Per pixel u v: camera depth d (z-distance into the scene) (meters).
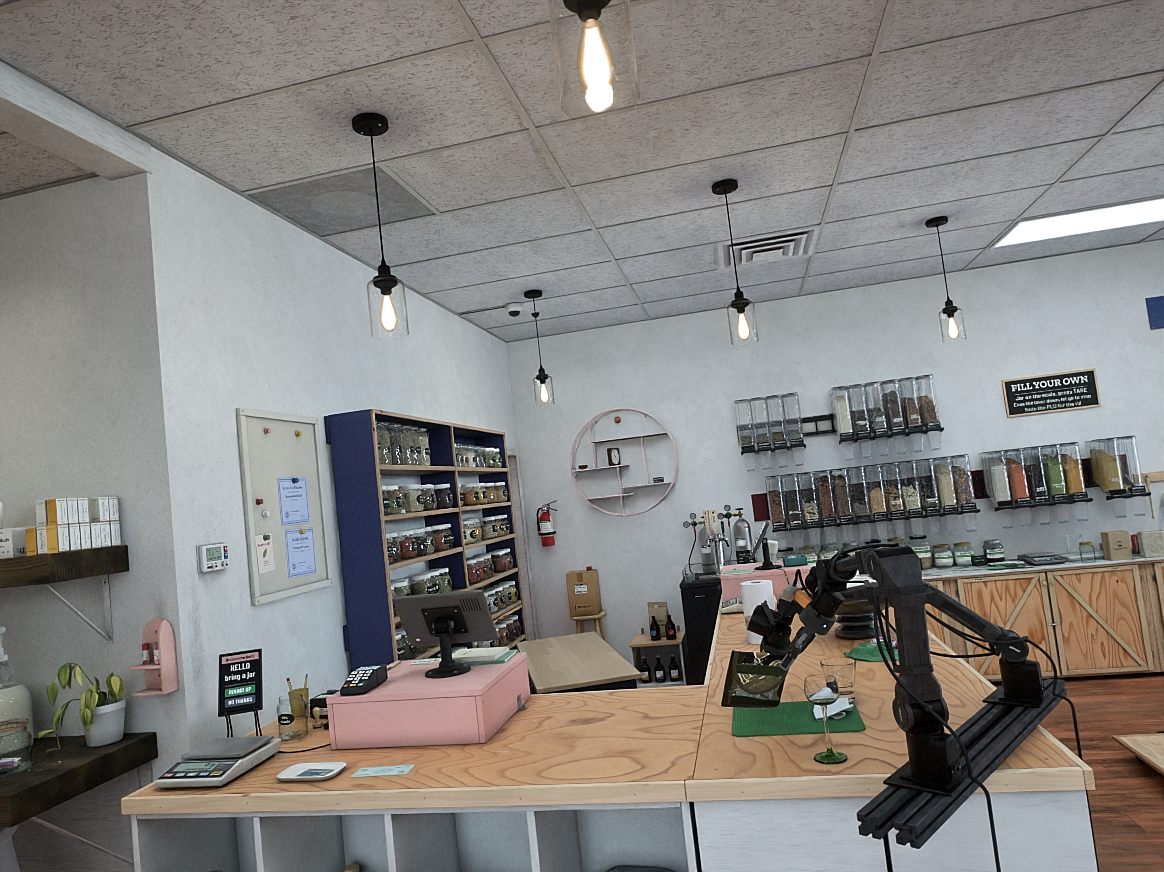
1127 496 5.318
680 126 3.020
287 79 2.399
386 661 3.484
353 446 3.569
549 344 6.650
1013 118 3.290
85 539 2.451
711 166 3.446
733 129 3.098
